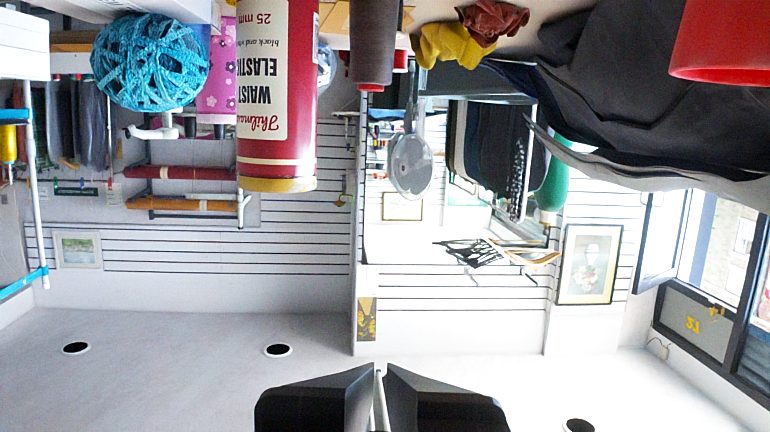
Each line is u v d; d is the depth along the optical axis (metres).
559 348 3.696
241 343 3.671
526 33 0.676
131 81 0.286
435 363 3.522
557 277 3.530
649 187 0.591
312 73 0.434
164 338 3.656
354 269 3.515
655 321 3.791
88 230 3.910
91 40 2.039
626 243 3.539
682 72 0.315
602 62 0.486
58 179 3.529
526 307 3.646
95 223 3.903
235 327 3.940
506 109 2.675
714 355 3.131
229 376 3.190
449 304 3.563
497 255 3.248
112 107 3.637
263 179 0.430
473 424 0.138
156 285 4.091
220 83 0.660
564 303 3.568
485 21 0.521
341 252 4.220
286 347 3.622
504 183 2.769
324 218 4.132
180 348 3.521
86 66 1.898
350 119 3.377
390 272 3.449
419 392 0.145
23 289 3.868
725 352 3.029
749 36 0.235
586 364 3.584
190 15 0.310
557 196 2.896
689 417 2.876
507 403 3.042
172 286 4.110
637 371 3.482
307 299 4.284
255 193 4.030
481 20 0.524
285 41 0.406
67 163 3.413
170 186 3.932
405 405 0.163
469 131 2.994
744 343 2.895
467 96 1.871
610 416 2.907
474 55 0.636
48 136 3.230
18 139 3.199
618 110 0.527
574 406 3.020
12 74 1.026
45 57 1.161
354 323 3.505
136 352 3.402
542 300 3.649
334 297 4.310
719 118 0.442
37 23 1.107
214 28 0.558
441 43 0.642
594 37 0.472
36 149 3.307
